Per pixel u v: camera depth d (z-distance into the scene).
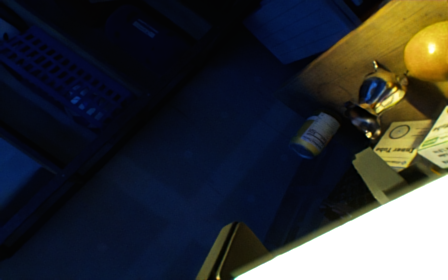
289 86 0.752
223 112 1.861
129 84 1.316
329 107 0.731
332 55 0.588
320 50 1.474
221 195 1.763
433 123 0.569
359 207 0.681
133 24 1.565
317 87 0.693
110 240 1.614
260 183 1.819
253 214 1.776
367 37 0.510
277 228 1.533
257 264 0.108
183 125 1.801
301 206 1.558
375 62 0.539
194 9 1.440
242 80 1.925
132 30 1.567
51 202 1.597
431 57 0.386
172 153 1.757
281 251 1.322
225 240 0.106
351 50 0.552
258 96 1.924
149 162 1.725
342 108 0.706
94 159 1.675
